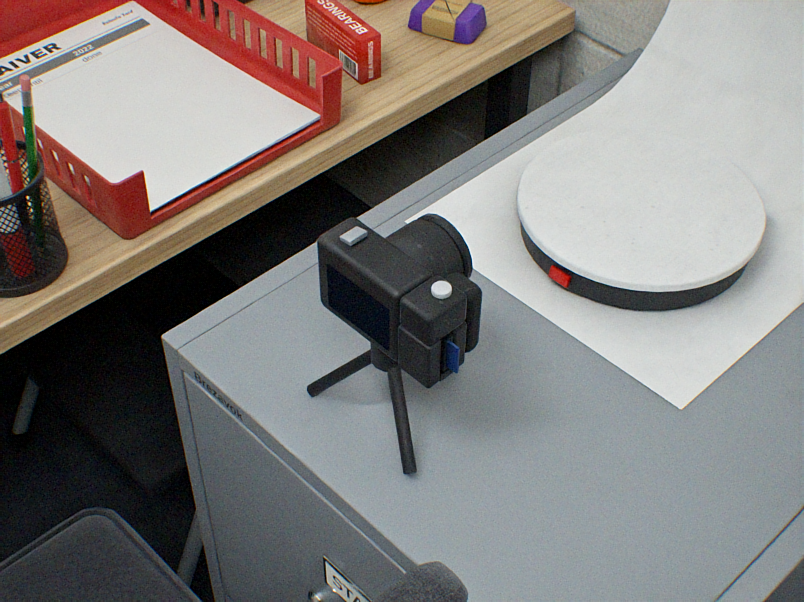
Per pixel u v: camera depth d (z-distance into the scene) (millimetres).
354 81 1143
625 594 755
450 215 1027
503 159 1087
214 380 886
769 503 808
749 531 791
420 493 812
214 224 1012
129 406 1488
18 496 1671
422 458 834
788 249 997
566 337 921
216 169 1024
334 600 926
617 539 786
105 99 1108
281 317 935
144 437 1452
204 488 1040
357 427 854
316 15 1154
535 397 876
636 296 927
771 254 992
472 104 1488
